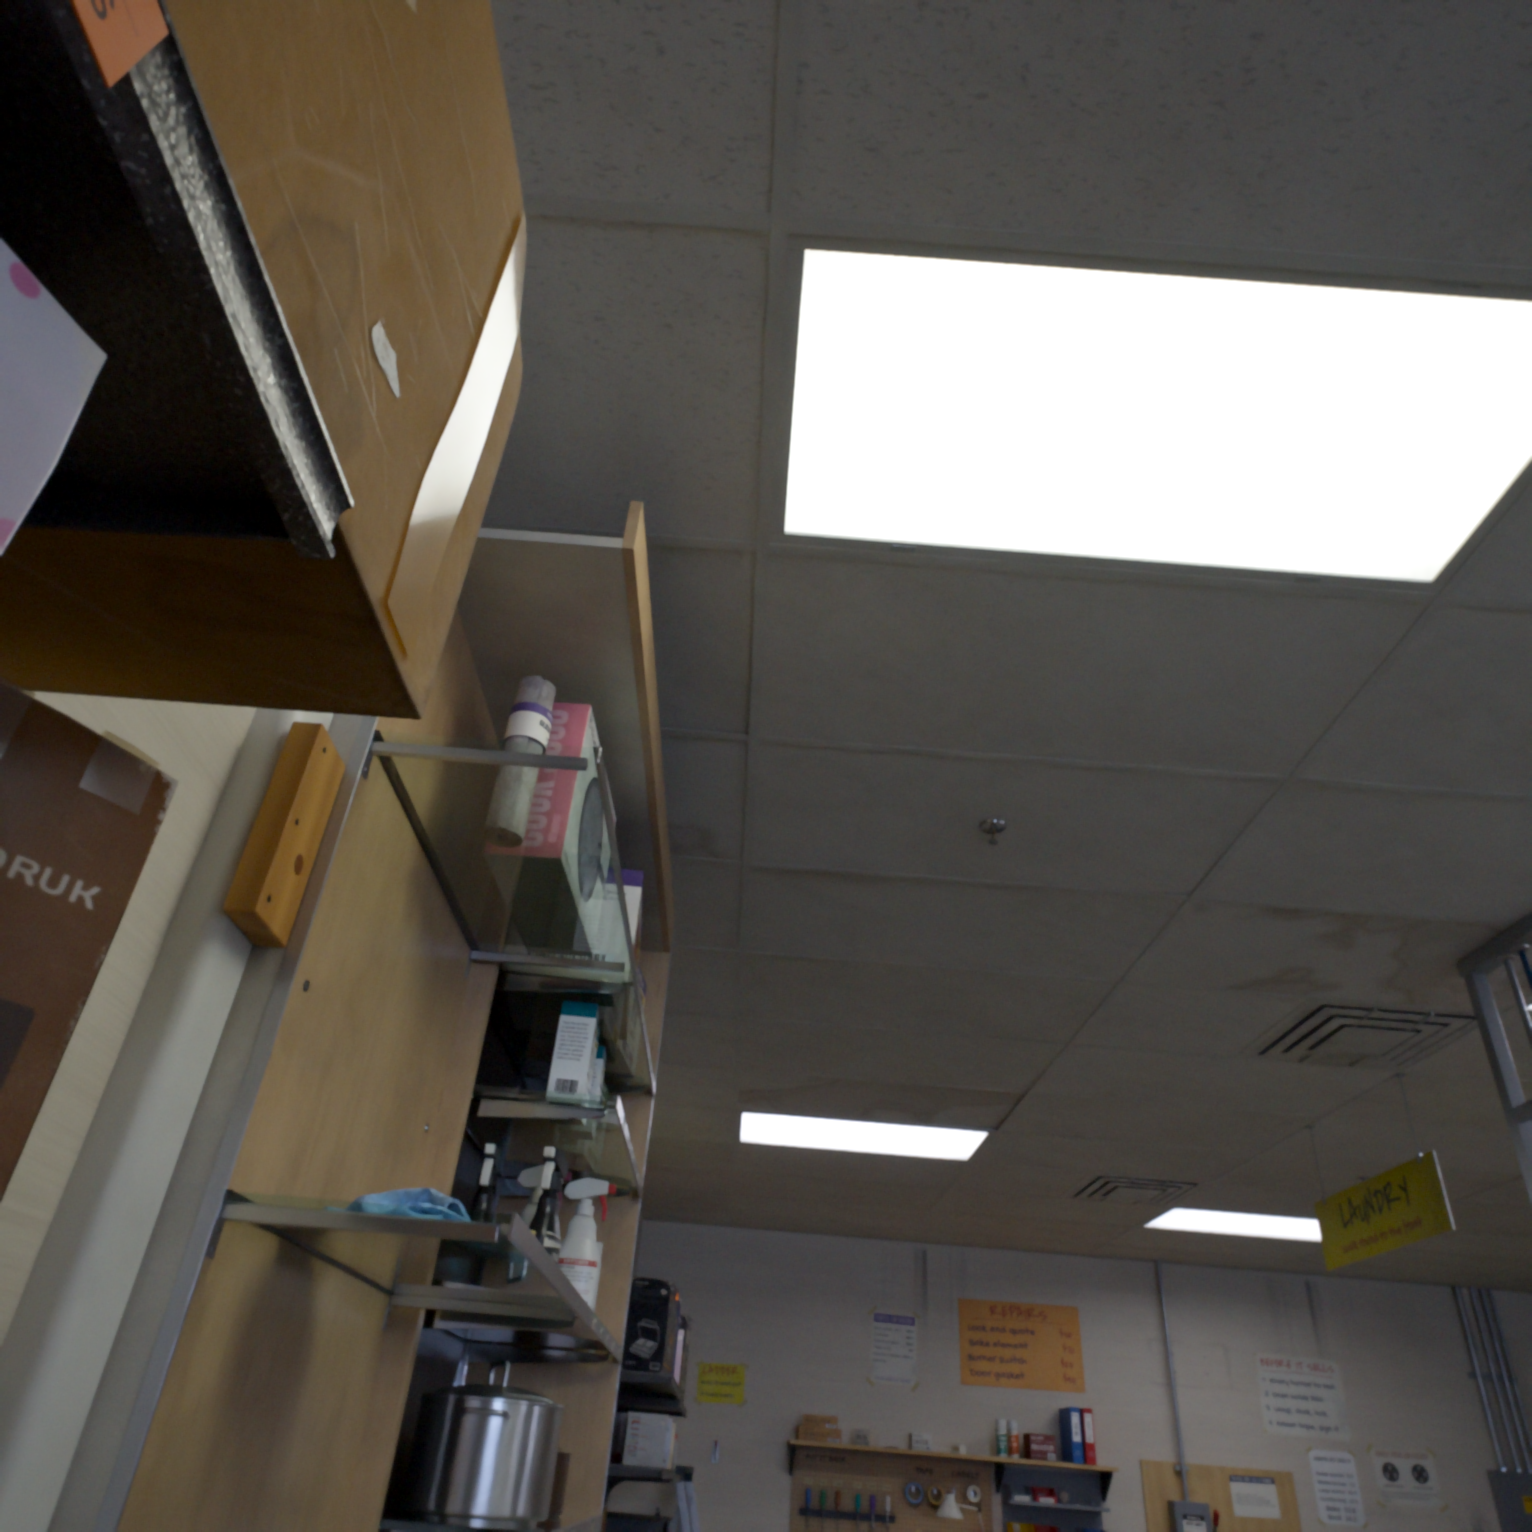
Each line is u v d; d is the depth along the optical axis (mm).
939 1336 7117
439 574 630
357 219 491
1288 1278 7378
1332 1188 5451
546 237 1495
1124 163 1358
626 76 1314
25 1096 486
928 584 2014
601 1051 2259
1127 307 1530
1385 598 1957
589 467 1837
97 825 544
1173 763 2441
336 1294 1470
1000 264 1490
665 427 1755
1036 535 1904
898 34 1255
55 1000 507
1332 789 2486
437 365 600
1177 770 2460
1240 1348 7136
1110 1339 7140
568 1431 2307
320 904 1315
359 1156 1517
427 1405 1799
